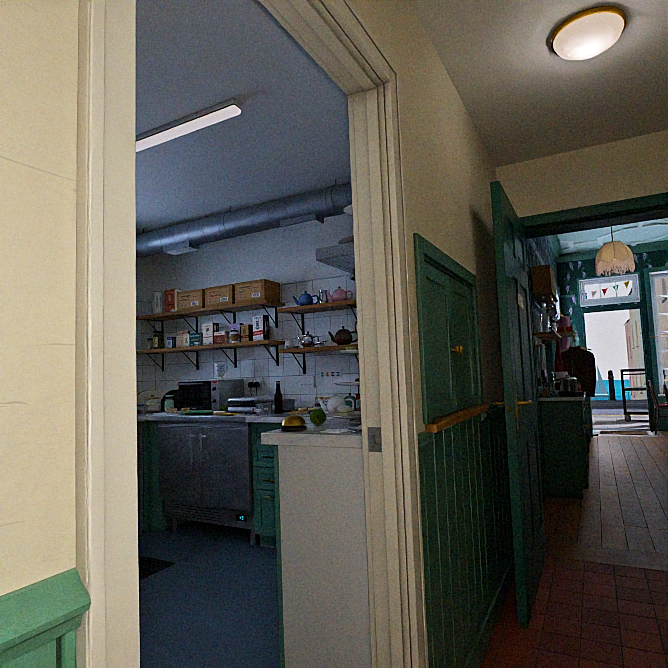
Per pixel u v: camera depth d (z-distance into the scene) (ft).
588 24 6.082
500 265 7.598
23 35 1.631
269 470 10.939
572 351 22.490
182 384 13.052
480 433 7.476
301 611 5.200
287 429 5.499
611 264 19.500
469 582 6.295
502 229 7.612
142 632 7.492
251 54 6.665
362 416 4.668
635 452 20.876
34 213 1.627
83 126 1.760
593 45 6.320
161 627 7.628
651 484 15.310
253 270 13.848
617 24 6.102
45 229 1.657
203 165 10.101
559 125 8.967
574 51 6.452
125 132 1.894
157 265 15.723
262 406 11.330
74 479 1.686
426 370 5.127
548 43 6.654
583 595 8.156
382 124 4.710
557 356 20.724
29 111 1.634
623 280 28.503
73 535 1.667
